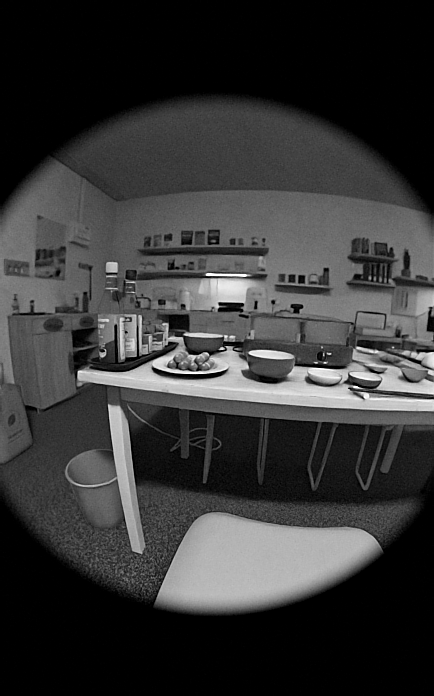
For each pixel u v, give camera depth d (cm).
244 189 254.8
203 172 220.0
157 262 291.7
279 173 211.1
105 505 76.0
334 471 122.0
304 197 245.9
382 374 61.5
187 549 37.5
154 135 156.0
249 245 248.7
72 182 198.7
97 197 244.9
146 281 298.9
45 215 176.7
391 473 113.8
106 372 52.7
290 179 220.2
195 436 161.4
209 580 31.2
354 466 125.0
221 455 139.9
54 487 95.5
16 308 158.1
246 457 138.5
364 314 259.3
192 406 54.8
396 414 46.6
